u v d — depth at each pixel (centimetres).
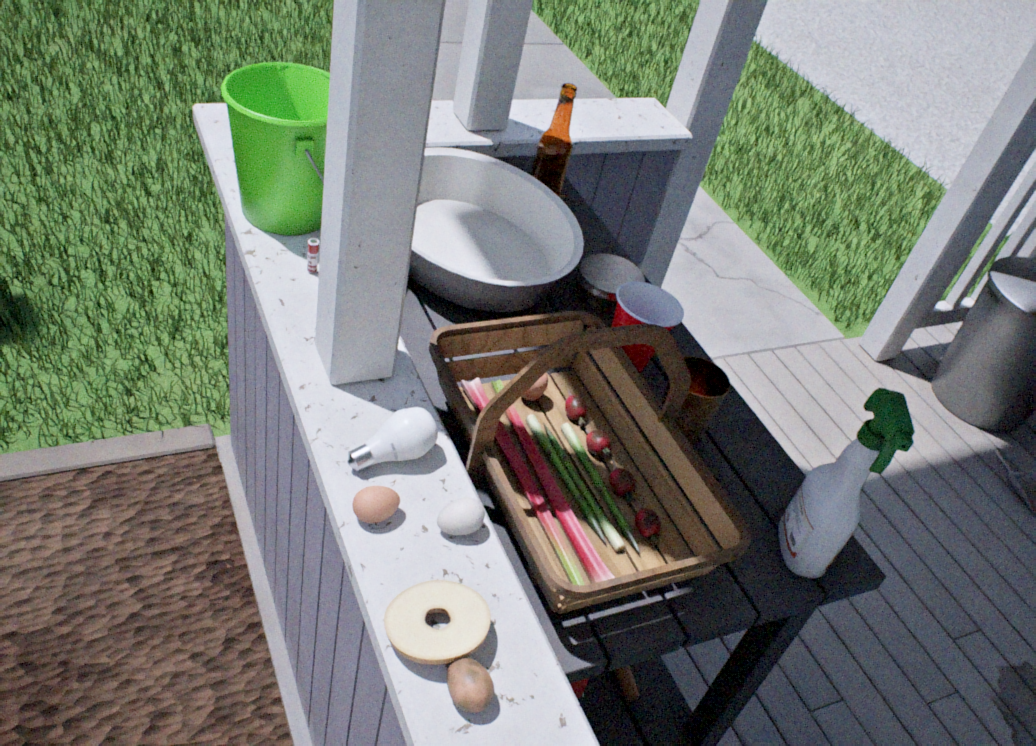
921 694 191.4
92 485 191.5
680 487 117.5
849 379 268.1
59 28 334.4
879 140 395.8
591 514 107.6
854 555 115.2
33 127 282.2
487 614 87.0
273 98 130.2
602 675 155.0
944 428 259.4
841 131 396.9
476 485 107.0
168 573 179.7
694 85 178.2
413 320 133.0
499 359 122.1
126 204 256.7
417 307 135.4
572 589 90.7
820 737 179.5
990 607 212.9
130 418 205.0
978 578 219.0
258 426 163.9
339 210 94.3
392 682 84.0
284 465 144.7
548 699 85.0
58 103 295.3
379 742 110.8
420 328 132.0
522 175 152.3
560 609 96.8
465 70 159.9
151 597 175.2
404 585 91.2
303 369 111.1
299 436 129.8
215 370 217.9
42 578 173.8
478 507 95.6
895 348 275.4
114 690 160.7
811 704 184.6
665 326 123.4
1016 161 233.7
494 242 151.2
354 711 122.0
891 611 206.4
